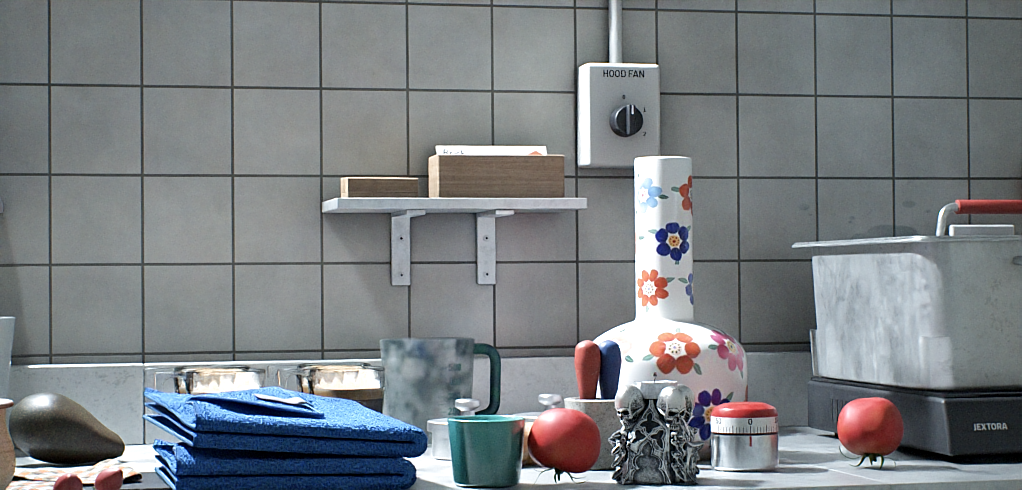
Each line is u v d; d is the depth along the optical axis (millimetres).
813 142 2384
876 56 2405
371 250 2255
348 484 1663
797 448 2056
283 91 2235
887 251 1999
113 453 1955
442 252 2275
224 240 2217
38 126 2172
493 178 2198
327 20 2249
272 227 2230
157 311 2198
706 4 2356
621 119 2257
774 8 2376
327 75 2247
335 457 1703
